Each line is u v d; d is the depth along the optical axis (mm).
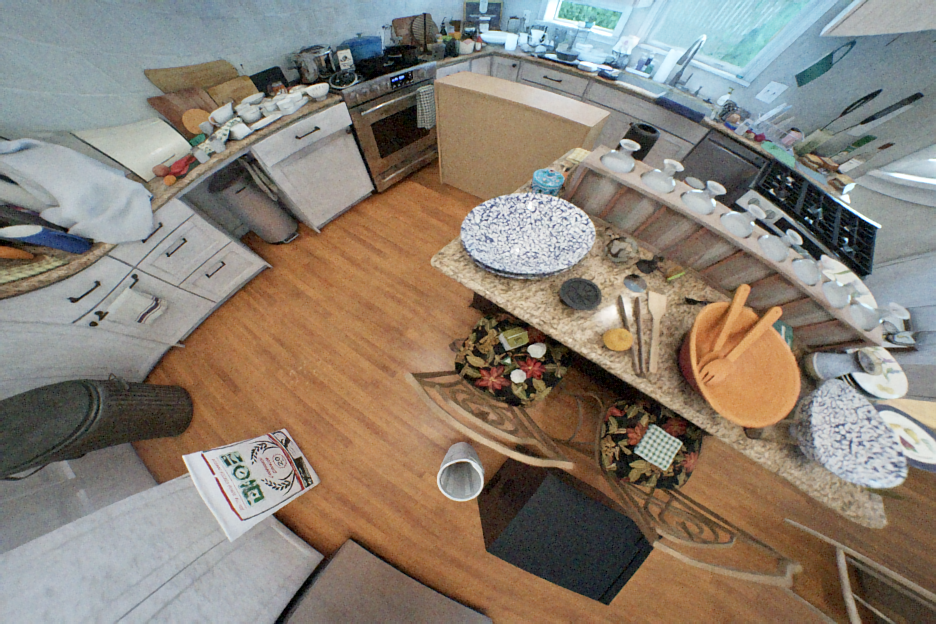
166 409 1089
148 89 778
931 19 820
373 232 1835
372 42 1109
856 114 1080
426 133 1801
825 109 1112
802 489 510
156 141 788
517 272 620
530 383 879
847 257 832
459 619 815
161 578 534
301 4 904
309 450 1262
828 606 1014
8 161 590
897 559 1113
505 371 891
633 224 732
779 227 971
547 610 977
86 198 627
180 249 1050
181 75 799
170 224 921
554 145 1281
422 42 1475
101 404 746
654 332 653
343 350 1488
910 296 1244
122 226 718
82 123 742
